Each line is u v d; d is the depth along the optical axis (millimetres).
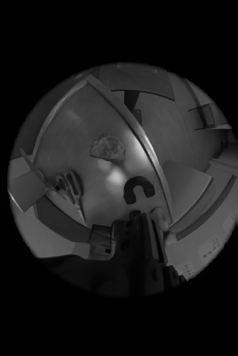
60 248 306
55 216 182
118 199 147
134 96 205
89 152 89
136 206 162
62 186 117
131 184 110
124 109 65
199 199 352
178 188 606
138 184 112
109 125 81
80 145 90
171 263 374
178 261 341
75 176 105
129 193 120
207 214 526
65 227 231
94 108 63
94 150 79
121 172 118
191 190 445
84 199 142
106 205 154
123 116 72
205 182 322
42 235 226
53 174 106
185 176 552
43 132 55
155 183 134
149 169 119
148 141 90
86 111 63
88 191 132
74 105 51
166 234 103
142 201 155
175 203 580
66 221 193
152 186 118
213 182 277
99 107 63
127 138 93
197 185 395
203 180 344
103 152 76
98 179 121
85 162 104
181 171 620
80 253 986
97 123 77
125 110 66
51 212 169
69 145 86
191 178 474
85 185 125
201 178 367
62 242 382
